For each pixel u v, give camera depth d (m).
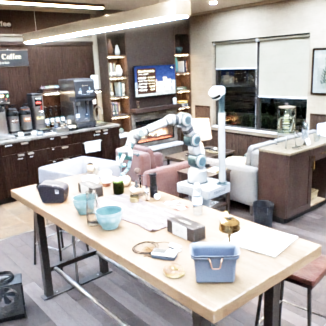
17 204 5.606
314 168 4.586
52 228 4.711
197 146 3.083
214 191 3.016
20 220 5.005
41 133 5.785
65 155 6.055
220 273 1.687
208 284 1.694
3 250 4.192
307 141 4.622
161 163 5.716
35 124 6.023
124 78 7.079
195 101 8.009
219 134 3.008
